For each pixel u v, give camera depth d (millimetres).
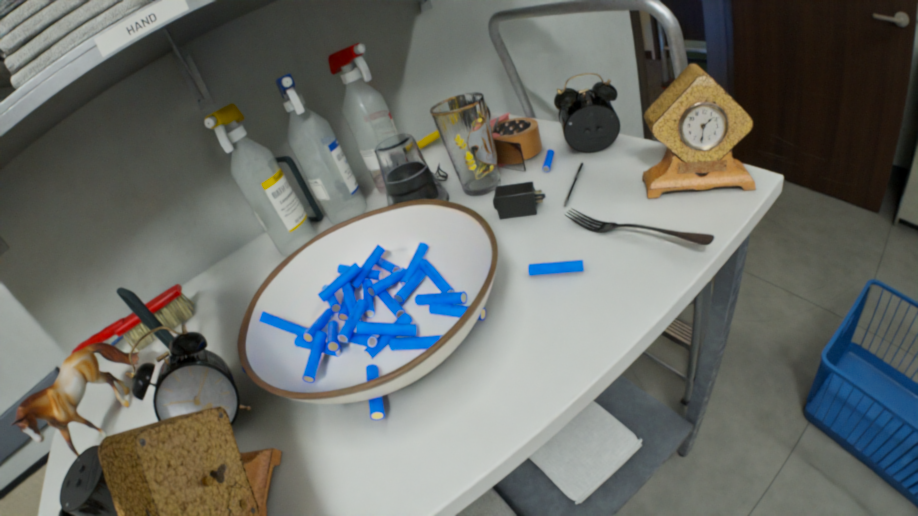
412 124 973
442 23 896
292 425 410
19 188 534
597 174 620
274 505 336
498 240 560
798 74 1412
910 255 1148
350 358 453
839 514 704
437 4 868
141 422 483
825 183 1578
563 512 848
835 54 1197
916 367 852
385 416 388
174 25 435
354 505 319
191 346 386
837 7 1064
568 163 675
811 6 1163
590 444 938
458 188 720
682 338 1074
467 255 500
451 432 353
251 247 818
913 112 1208
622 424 954
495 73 1034
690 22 3467
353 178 736
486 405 365
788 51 1389
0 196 512
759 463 920
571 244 506
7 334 594
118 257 709
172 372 372
